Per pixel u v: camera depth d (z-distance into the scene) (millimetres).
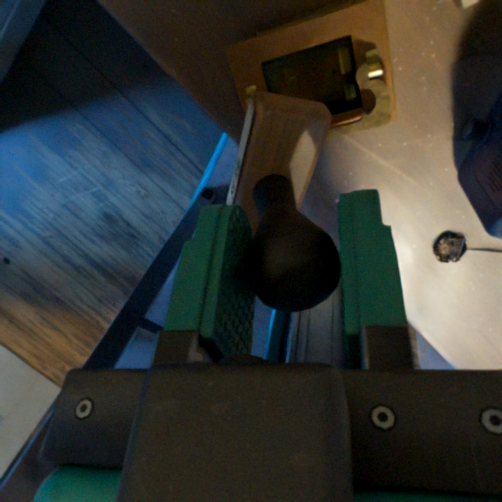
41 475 463
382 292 96
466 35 295
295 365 63
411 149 343
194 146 1187
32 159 1316
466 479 67
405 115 330
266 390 61
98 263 1488
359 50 212
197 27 327
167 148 1206
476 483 66
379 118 217
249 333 134
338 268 124
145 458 60
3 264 1585
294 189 164
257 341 990
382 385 78
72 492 81
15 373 1815
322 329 868
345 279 102
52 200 1383
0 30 1000
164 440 61
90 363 586
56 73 1155
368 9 202
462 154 337
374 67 205
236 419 60
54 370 1872
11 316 1735
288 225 124
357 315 95
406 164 350
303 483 53
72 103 1191
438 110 324
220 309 110
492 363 440
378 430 74
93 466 87
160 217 1335
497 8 284
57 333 1734
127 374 93
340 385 60
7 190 1399
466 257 383
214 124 1142
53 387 1897
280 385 61
